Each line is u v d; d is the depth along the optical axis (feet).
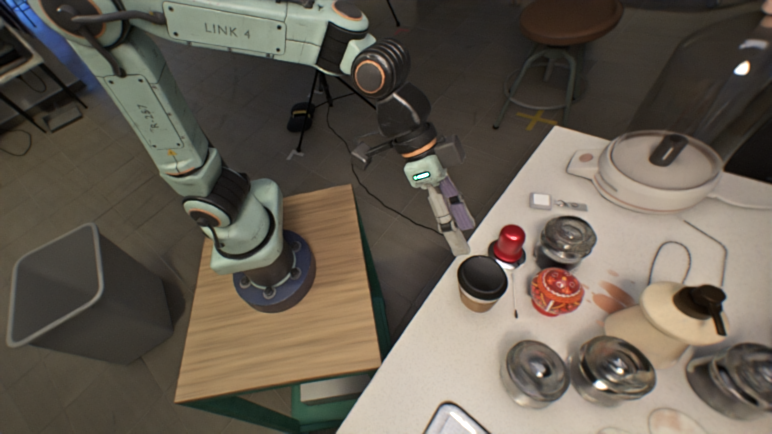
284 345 2.209
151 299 5.265
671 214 2.018
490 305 1.721
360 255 2.463
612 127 5.963
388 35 9.121
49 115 9.921
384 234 5.633
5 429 5.151
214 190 1.665
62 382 5.359
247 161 7.393
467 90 7.245
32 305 4.510
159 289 5.721
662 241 1.943
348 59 1.124
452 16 8.969
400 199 5.976
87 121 9.604
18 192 8.314
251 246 1.918
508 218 2.188
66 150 8.971
